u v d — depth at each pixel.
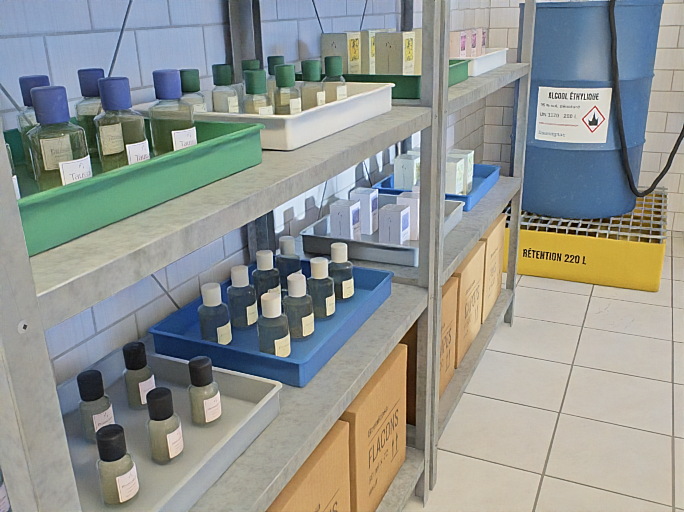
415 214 1.674
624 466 1.715
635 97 2.734
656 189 3.398
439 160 1.354
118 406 1.019
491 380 2.122
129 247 0.567
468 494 1.633
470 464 1.739
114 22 1.116
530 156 2.921
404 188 2.038
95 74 0.840
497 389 2.072
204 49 1.346
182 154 0.699
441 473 1.709
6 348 0.454
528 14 2.111
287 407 1.011
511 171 3.093
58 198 0.566
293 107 1.058
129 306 1.238
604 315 2.536
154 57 1.214
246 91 0.979
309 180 0.839
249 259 1.562
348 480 1.216
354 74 1.431
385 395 1.346
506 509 1.582
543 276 2.889
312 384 1.071
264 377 1.085
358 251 1.581
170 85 0.794
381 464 1.378
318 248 1.626
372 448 1.312
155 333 1.149
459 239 1.709
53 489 0.509
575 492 1.629
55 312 0.493
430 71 1.267
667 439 1.816
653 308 2.582
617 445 1.797
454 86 1.601
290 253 1.379
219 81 1.095
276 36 1.587
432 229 1.357
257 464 0.886
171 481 0.853
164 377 1.077
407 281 1.483
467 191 2.092
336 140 0.996
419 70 1.663
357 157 0.969
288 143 0.921
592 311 2.571
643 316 2.519
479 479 1.684
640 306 2.602
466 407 1.985
